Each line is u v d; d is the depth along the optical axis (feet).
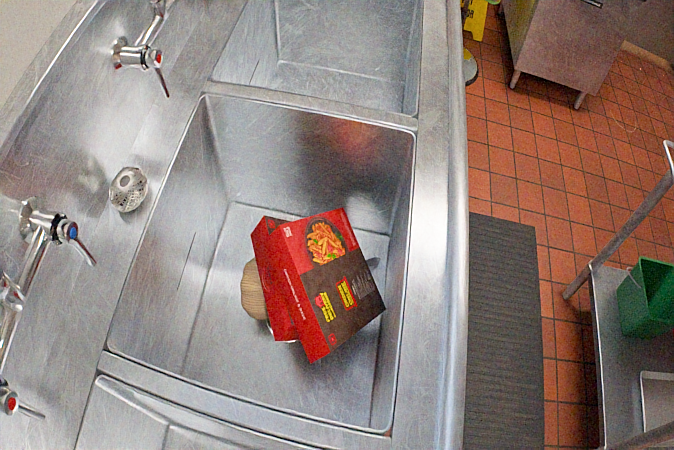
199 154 2.678
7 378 1.380
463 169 2.285
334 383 2.827
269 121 2.668
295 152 2.856
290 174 3.052
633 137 6.917
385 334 2.609
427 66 2.817
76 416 1.581
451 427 1.630
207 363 2.821
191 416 1.791
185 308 2.752
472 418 4.432
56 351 1.711
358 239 3.384
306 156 2.866
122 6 1.962
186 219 2.608
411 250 2.121
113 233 2.052
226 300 3.062
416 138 2.529
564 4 5.529
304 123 2.626
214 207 3.109
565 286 5.311
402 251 2.298
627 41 8.376
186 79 2.635
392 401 1.759
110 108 2.042
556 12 5.671
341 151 2.761
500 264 5.415
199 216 2.828
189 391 1.707
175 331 2.610
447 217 2.230
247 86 2.628
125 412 1.977
